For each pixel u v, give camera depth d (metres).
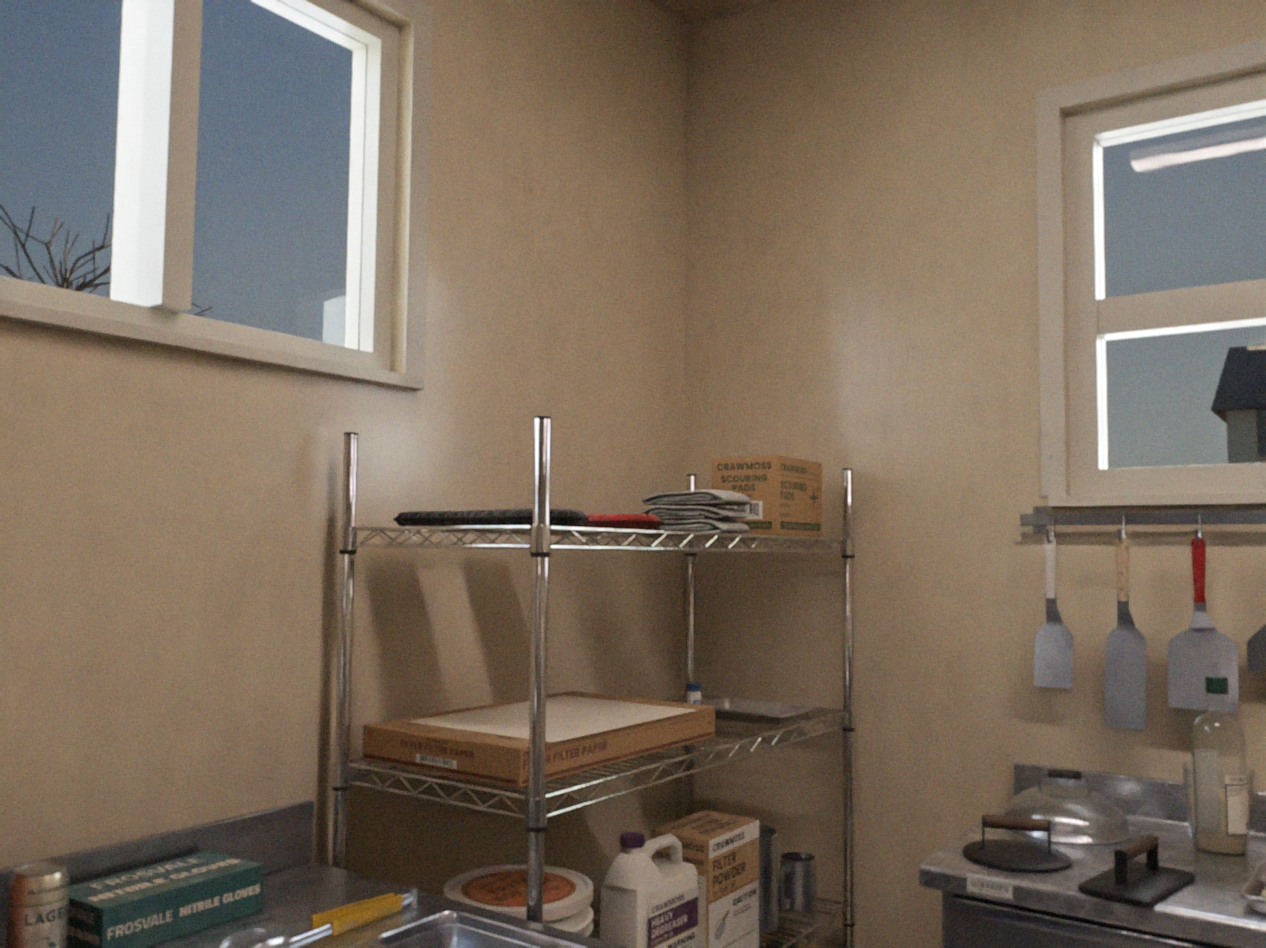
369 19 2.035
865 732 2.501
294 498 1.821
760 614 2.680
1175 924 1.581
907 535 2.471
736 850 2.090
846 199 2.612
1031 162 2.358
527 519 1.688
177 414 1.648
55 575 1.491
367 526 1.950
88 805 1.519
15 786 1.439
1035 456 2.315
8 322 1.449
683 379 2.849
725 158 2.821
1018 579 2.320
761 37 2.779
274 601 1.782
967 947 1.781
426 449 2.076
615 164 2.622
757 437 2.715
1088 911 1.650
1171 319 2.217
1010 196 2.380
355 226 2.067
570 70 2.485
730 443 2.760
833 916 2.370
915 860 2.414
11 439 1.448
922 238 2.493
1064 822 1.951
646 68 2.747
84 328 1.504
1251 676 2.057
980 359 2.397
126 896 1.389
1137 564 2.185
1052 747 2.259
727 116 2.825
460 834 2.121
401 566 2.014
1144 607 2.173
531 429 2.334
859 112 2.605
